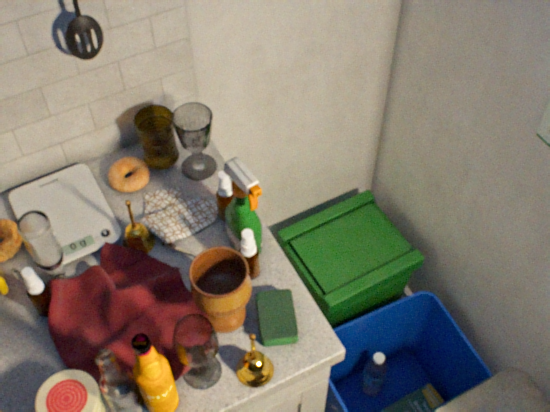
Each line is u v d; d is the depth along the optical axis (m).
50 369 1.172
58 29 1.193
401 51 1.658
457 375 1.931
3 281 1.197
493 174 1.508
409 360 2.153
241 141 1.667
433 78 1.578
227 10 1.354
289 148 1.778
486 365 1.876
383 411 1.995
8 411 1.126
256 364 1.126
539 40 1.220
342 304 1.807
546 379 1.625
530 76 1.279
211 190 1.407
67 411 1.059
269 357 1.186
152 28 1.287
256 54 1.479
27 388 1.151
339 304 1.797
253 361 1.127
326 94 1.690
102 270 1.260
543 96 1.268
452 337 1.887
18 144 1.335
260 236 1.267
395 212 2.031
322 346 1.198
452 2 1.405
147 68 1.352
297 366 1.176
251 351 1.107
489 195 1.553
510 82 1.338
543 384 1.645
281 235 1.912
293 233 1.915
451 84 1.522
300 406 1.420
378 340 2.018
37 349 1.194
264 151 1.738
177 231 1.333
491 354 1.826
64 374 1.096
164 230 1.322
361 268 1.859
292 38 1.495
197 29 1.353
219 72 1.466
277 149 1.757
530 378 1.541
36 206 1.360
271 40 1.470
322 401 1.454
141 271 1.288
